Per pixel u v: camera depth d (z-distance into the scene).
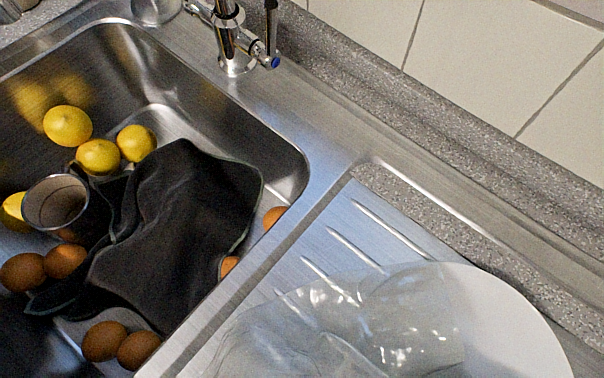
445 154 0.506
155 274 0.551
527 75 0.400
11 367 0.456
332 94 0.538
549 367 0.400
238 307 0.435
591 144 0.410
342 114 0.527
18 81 0.559
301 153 0.508
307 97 0.538
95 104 0.662
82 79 0.622
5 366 0.451
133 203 0.613
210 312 0.426
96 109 0.669
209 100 0.593
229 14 0.480
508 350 0.411
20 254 0.586
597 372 0.414
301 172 0.542
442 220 0.471
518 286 0.441
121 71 0.662
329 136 0.514
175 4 0.593
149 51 0.617
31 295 0.604
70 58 0.591
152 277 0.550
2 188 0.629
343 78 0.554
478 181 0.491
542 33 0.362
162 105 0.735
